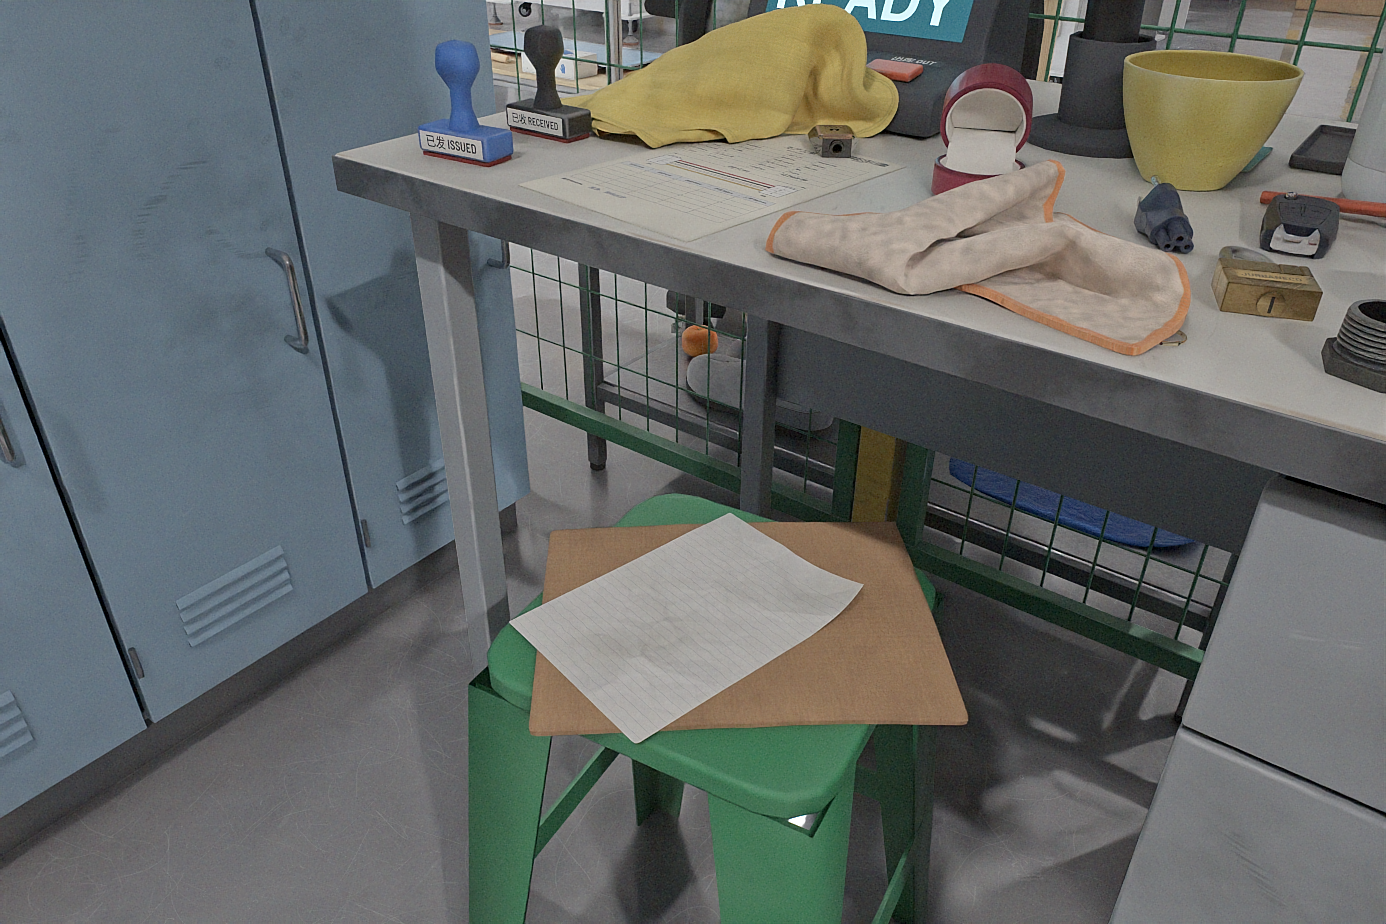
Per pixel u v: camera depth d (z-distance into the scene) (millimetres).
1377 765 450
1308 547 429
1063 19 980
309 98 1049
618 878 1072
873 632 711
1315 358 434
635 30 5427
